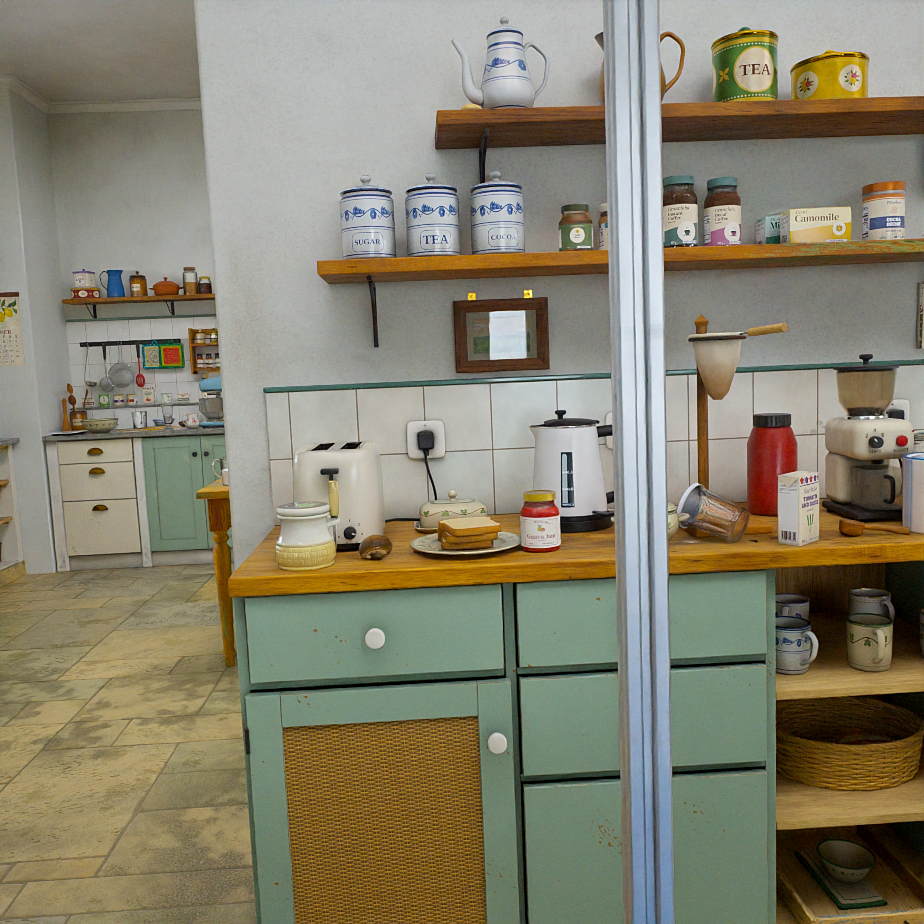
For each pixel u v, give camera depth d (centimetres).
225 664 375.4
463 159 191.6
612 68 35.9
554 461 175.7
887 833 205.0
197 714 324.4
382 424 196.0
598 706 155.3
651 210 36.4
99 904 208.9
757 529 165.6
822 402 200.3
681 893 159.9
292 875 156.4
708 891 160.1
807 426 200.7
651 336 37.0
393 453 196.8
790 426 184.8
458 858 157.6
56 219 605.1
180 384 620.4
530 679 154.3
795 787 174.0
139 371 614.4
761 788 158.4
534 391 196.8
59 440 564.5
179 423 607.7
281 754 153.2
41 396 568.5
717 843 159.2
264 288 192.5
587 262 175.3
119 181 604.5
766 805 158.8
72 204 604.6
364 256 177.0
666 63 191.5
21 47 493.6
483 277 192.2
